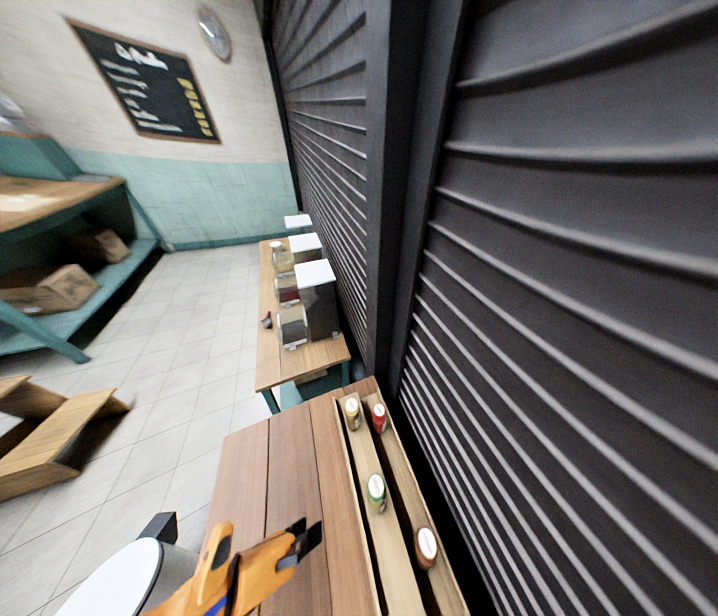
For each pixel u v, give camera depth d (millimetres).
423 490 939
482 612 711
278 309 1723
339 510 648
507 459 469
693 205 229
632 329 265
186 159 3379
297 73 1838
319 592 558
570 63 273
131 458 1667
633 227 254
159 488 1532
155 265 3538
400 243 642
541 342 343
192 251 3909
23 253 2689
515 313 376
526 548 489
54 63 2842
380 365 953
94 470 1644
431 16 408
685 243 233
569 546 399
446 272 502
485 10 356
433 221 528
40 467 1505
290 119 3049
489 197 383
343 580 567
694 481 267
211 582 403
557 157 286
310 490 681
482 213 394
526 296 356
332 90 1088
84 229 3025
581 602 413
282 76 2844
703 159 216
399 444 730
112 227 3538
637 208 251
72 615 947
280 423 823
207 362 2212
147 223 3536
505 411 444
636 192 250
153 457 1657
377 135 505
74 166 3053
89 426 1846
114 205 3427
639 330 262
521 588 535
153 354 2303
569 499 376
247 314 2725
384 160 503
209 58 3035
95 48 2827
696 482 266
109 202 3402
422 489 980
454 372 572
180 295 3003
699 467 261
